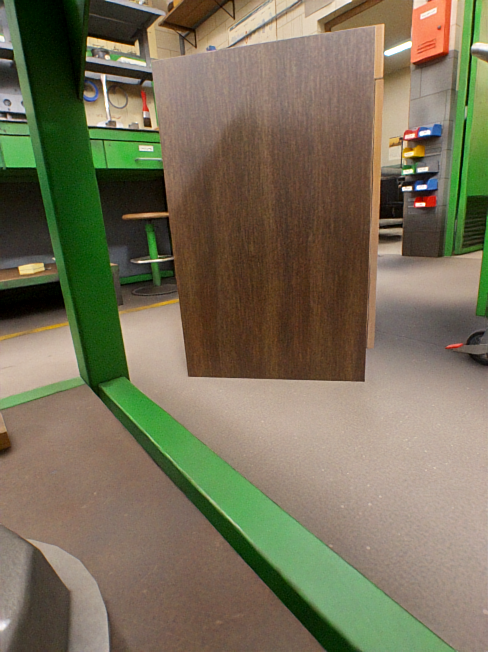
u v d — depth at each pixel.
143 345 1.325
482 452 0.646
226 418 0.814
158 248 2.702
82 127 0.451
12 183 2.081
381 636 0.192
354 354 0.923
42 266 1.858
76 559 0.227
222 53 0.779
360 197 0.811
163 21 4.374
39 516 0.281
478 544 0.472
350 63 0.739
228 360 0.998
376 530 0.506
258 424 0.782
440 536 0.489
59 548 0.235
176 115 0.835
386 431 0.727
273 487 0.600
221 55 0.781
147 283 2.619
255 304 0.935
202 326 0.983
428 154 2.784
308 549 0.246
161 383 1.009
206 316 0.972
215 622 0.199
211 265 0.927
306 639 0.188
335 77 0.752
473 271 2.275
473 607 0.398
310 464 0.648
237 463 0.664
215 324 0.973
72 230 0.468
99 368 0.524
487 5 2.481
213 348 0.996
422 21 2.537
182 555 0.241
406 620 0.199
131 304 1.992
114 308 0.521
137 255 2.615
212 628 0.196
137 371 1.100
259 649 0.185
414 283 2.043
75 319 0.495
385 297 1.777
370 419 0.772
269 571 0.242
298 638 0.189
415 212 2.976
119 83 2.287
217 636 0.192
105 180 2.246
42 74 0.415
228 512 0.282
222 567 0.231
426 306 1.578
